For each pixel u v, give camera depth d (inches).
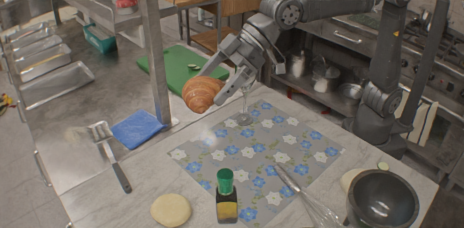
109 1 38.69
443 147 68.25
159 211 29.57
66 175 34.05
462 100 60.02
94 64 56.72
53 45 59.14
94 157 36.81
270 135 40.72
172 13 36.30
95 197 31.78
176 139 39.97
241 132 41.17
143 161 36.63
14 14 115.40
